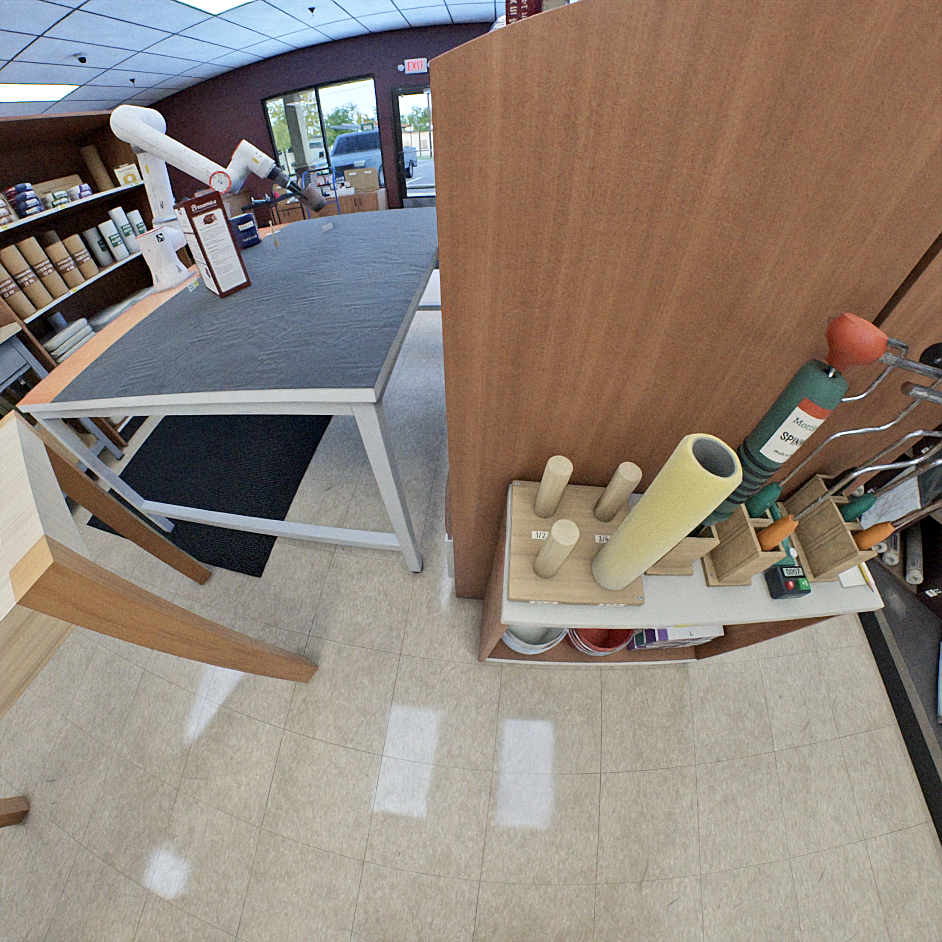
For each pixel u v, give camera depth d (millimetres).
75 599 249
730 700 733
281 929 411
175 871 459
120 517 695
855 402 269
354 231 1135
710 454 227
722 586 370
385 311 615
